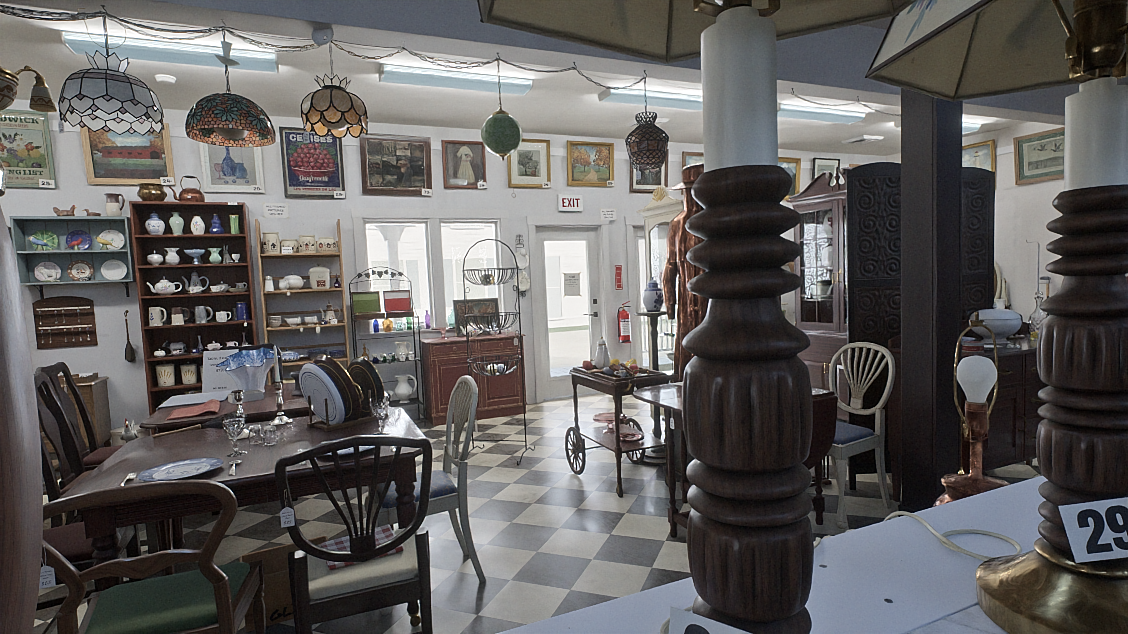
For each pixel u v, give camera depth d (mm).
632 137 3985
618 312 7155
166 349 5370
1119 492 485
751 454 322
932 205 2856
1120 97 474
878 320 3661
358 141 5956
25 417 234
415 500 2625
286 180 5682
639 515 3482
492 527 3401
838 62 4544
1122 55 479
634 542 3128
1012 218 7464
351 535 1820
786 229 330
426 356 6030
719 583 335
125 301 5256
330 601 1823
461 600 2625
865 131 7342
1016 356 3167
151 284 5300
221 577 1688
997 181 7595
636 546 3080
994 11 613
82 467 3230
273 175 5679
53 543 2255
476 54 3596
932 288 2885
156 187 5088
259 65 4212
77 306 5109
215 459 2227
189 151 5394
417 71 4566
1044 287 7192
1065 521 491
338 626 2463
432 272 6336
